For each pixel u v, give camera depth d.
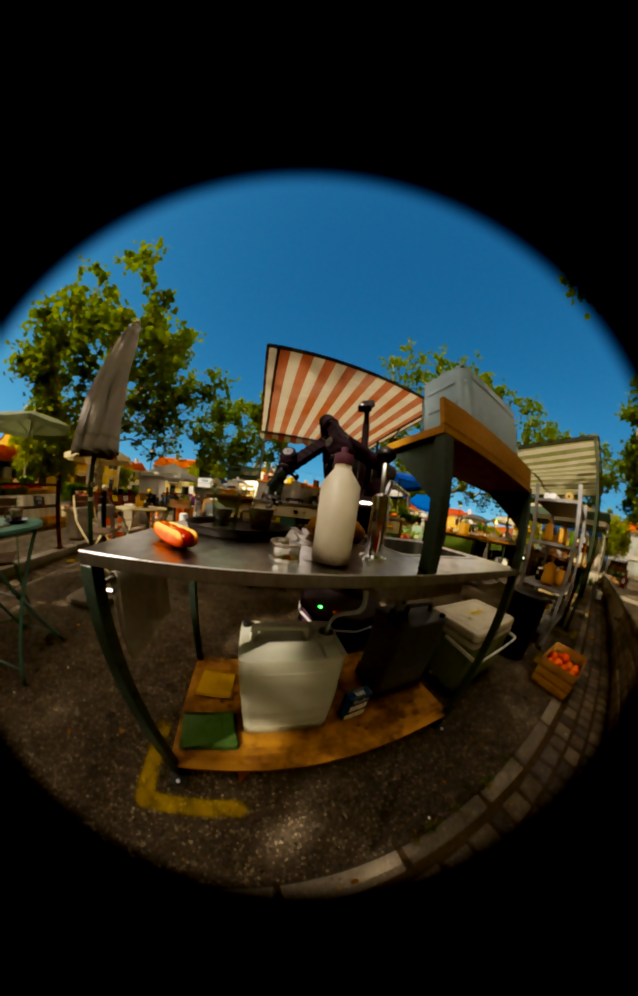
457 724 0.522
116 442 1.005
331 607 1.250
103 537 1.913
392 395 1.597
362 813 0.236
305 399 1.914
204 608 1.406
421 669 0.711
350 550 0.309
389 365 9.150
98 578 0.198
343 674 0.827
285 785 0.341
